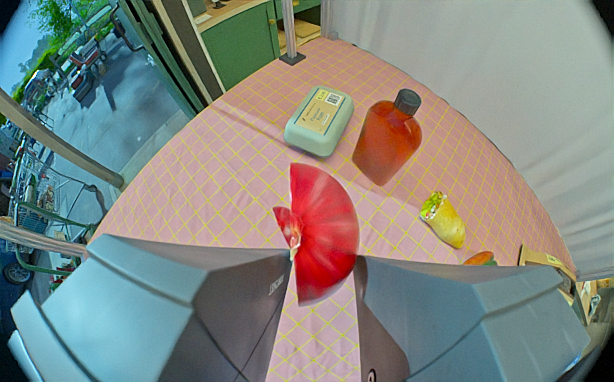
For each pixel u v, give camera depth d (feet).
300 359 0.927
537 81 0.685
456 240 1.049
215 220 1.248
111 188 4.546
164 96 5.738
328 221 0.271
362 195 1.279
